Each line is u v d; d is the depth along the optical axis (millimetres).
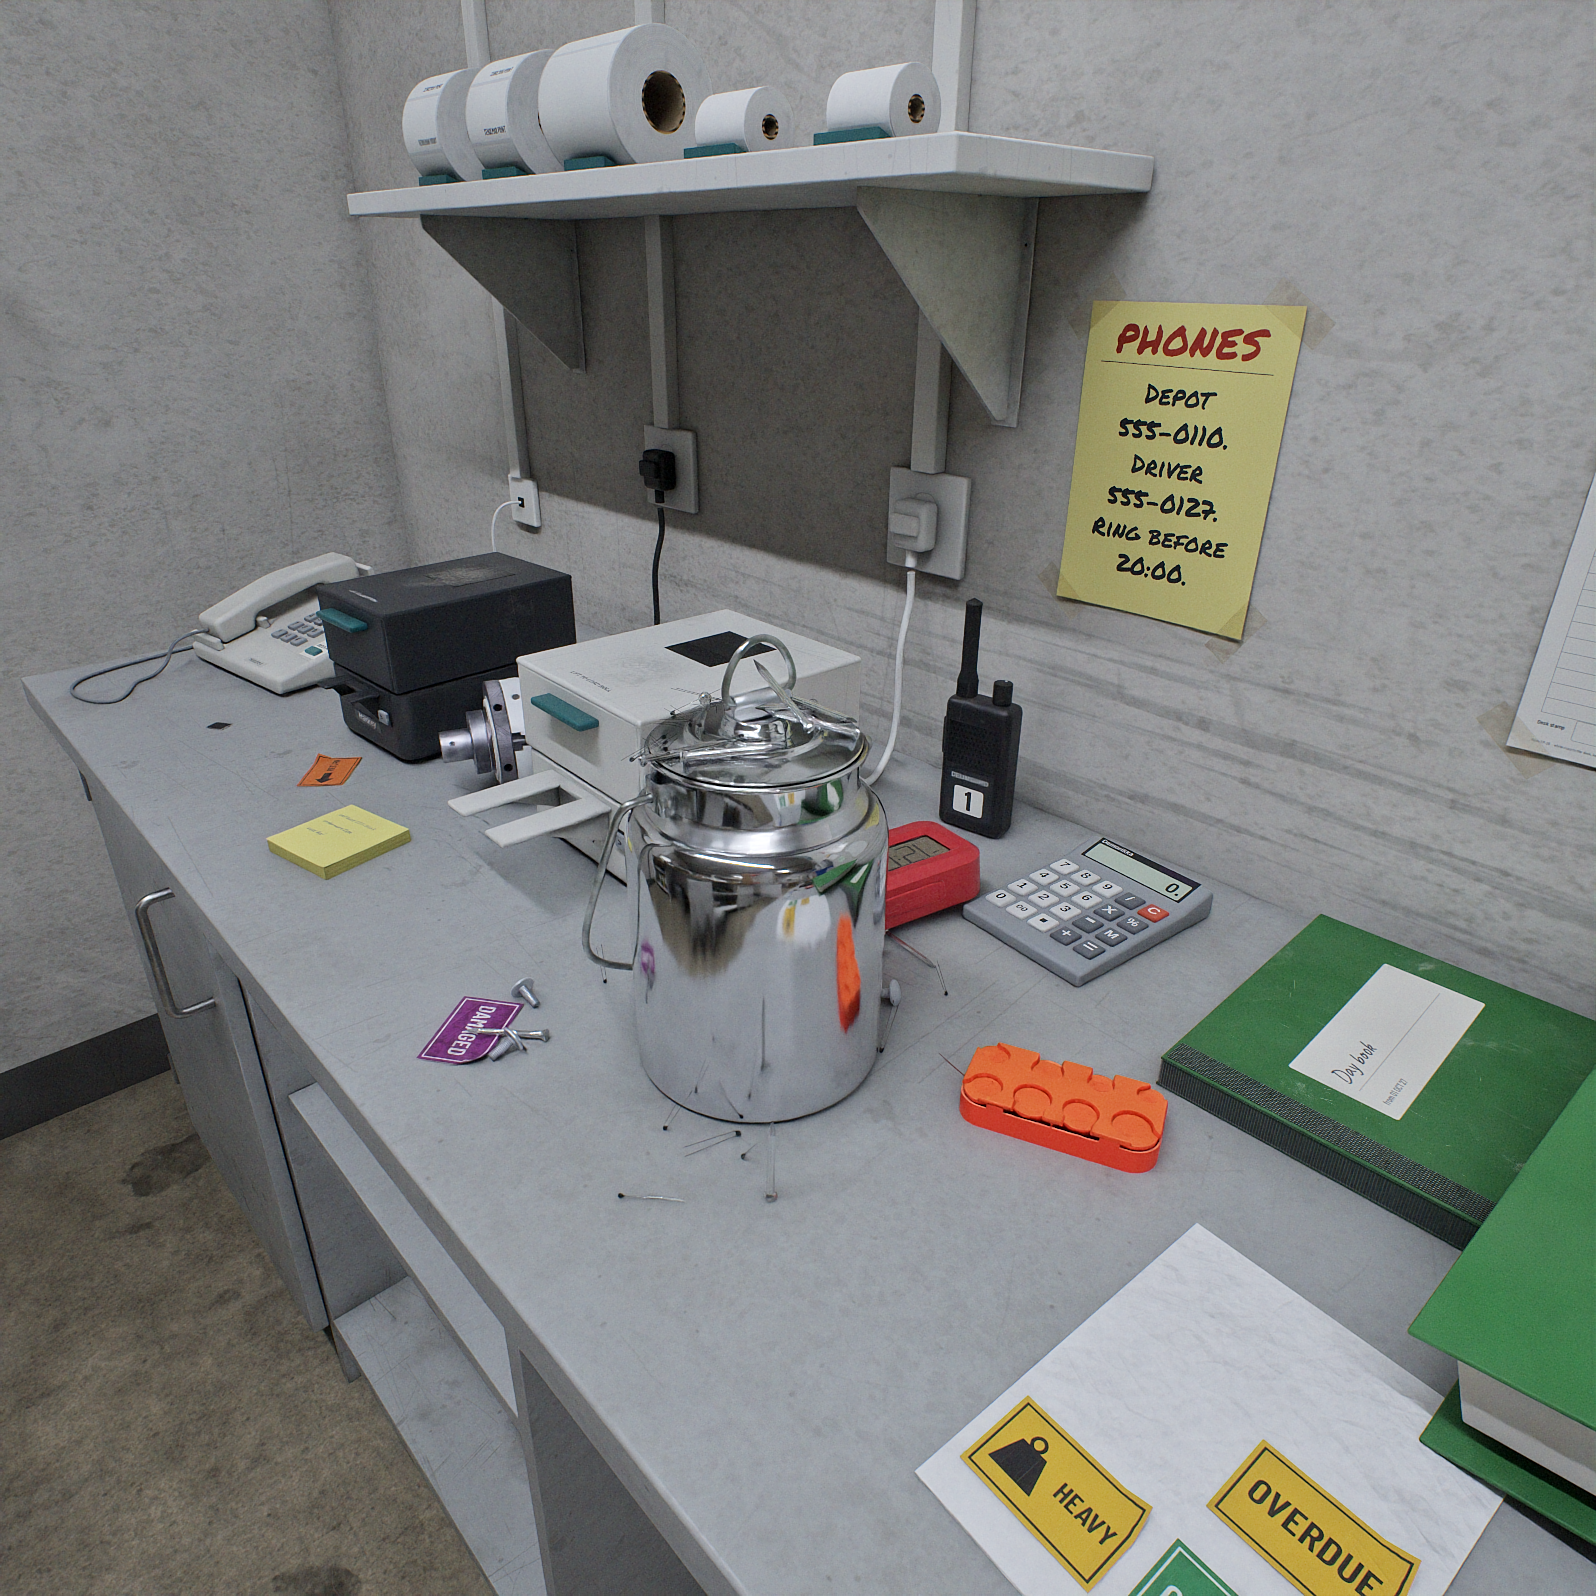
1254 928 748
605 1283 484
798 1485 404
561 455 1309
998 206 743
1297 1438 419
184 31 1318
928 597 940
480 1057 617
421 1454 1065
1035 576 851
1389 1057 596
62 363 1342
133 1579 1060
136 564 1469
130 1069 1688
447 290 1395
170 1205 1482
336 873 805
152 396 1418
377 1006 664
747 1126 573
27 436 1342
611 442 1224
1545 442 582
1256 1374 443
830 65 853
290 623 1239
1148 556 773
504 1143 561
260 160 1415
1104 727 844
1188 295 699
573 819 746
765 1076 556
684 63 849
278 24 1380
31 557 1385
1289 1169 547
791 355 977
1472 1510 395
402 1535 1098
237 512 1534
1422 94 577
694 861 513
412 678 948
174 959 1153
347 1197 1159
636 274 1105
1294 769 740
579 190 812
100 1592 1050
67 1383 1246
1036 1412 427
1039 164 615
